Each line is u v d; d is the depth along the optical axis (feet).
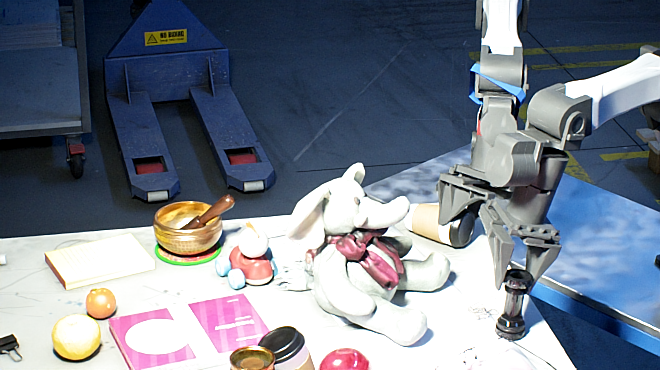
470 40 18.541
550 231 6.397
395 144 15.415
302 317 6.686
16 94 14.976
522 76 7.026
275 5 19.828
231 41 18.440
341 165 14.905
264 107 16.364
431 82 17.128
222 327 6.477
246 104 16.446
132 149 14.658
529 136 6.222
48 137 15.549
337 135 15.630
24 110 14.563
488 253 7.278
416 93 16.794
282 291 6.911
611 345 11.638
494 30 7.223
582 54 18.107
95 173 14.692
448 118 16.097
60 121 14.296
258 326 6.488
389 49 18.190
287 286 6.906
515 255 7.787
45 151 15.201
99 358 6.336
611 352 11.538
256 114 16.170
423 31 18.850
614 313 7.254
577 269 7.639
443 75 17.349
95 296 6.592
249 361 5.725
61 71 15.606
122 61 15.910
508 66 7.003
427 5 19.879
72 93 14.999
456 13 19.566
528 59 17.906
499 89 7.054
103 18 19.309
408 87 16.970
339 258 6.566
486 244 7.369
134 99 15.927
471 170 7.104
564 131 6.180
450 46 18.318
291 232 6.489
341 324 6.627
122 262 7.062
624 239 7.963
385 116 16.137
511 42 7.135
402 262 6.810
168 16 15.855
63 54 16.110
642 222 8.159
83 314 6.690
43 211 13.872
